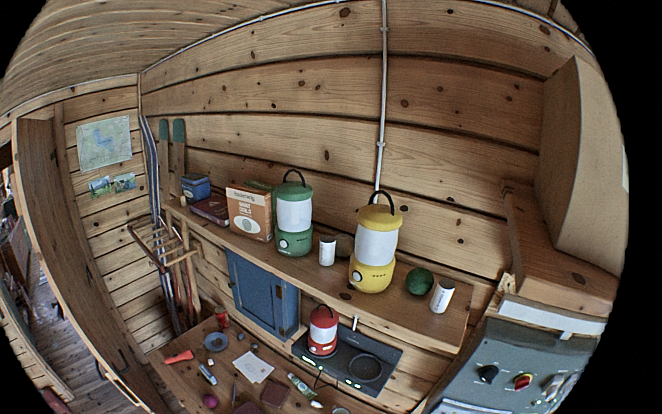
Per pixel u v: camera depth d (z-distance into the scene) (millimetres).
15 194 294
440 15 341
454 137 416
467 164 413
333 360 681
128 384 657
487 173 392
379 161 519
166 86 1040
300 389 861
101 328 810
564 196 148
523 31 244
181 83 925
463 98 379
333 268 543
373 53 463
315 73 552
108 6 281
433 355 568
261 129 710
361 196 581
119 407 1085
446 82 389
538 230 189
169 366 895
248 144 762
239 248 610
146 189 1460
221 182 912
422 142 458
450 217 463
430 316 396
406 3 369
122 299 1413
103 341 705
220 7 485
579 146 114
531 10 202
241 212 641
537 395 267
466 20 313
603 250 97
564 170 153
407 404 677
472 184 417
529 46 250
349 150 564
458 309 401
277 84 628
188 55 838
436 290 398
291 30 547
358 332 705
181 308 1507
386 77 458
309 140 622
